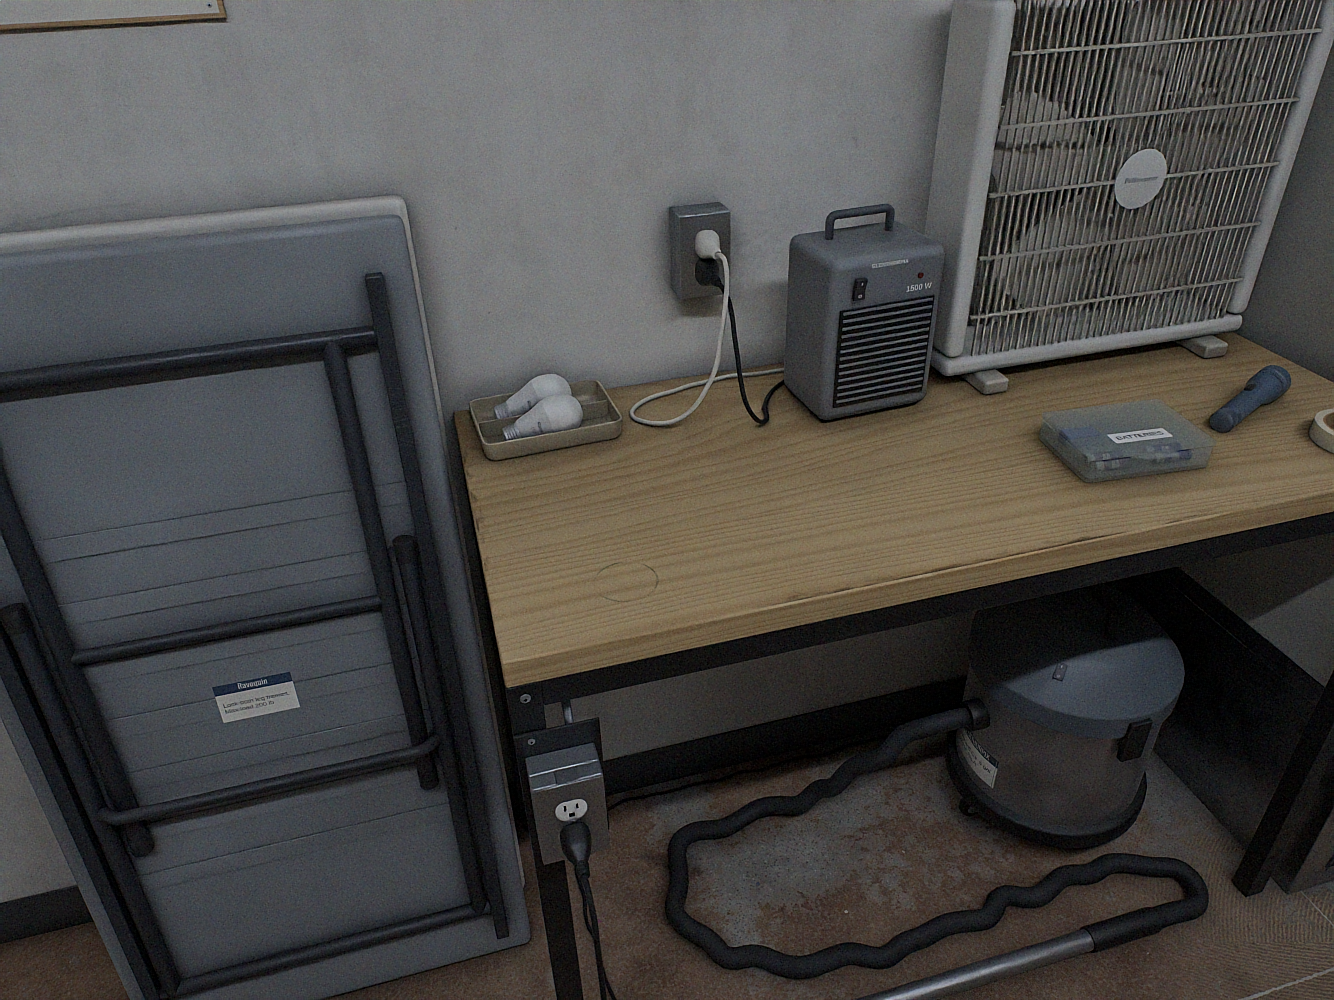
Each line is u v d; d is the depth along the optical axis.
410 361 1.174
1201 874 1.717
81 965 1.623
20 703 1.189
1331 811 1.557
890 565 1.038
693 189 1.300
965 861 1.751
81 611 1.185
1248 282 1.432
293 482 1.195
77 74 1.041
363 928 1.513
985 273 1.297
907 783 1.904
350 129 1.144
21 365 1.059
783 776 1.927
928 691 2.003
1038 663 1.559
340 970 1.535
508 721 1.668
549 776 0.970
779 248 1.381
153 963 1.401
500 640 0.951
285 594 1.252
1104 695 1.517
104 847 1.300
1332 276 1.395
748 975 1.579
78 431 1.103
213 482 1.168
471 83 1.154
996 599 1.076
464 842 1.465
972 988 1.552
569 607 0.991
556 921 1.160
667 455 1.248
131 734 1.270
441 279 1.269
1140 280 1.380
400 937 1.542
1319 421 1.234
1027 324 1.363
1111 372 1.421
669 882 1.729
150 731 1.276
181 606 1.220
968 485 1.169
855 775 1.722
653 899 1.701
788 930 1.645
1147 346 1.495
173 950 1.431
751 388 1.406
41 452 1.101
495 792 1.476
